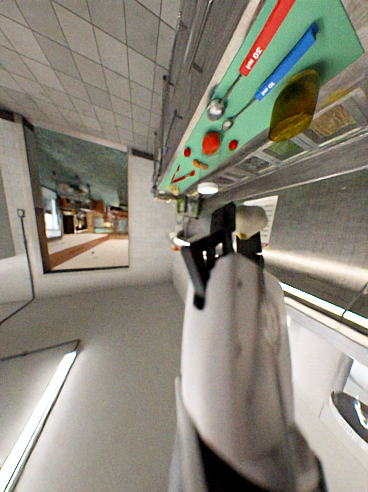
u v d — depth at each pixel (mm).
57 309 1539
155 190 1210
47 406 707
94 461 582
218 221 121
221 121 340
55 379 828
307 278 473
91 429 671
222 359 58
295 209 529
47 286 1733
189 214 1617
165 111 849
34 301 1657
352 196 387
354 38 184
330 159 421
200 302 88
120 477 549
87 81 991
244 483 53
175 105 591
